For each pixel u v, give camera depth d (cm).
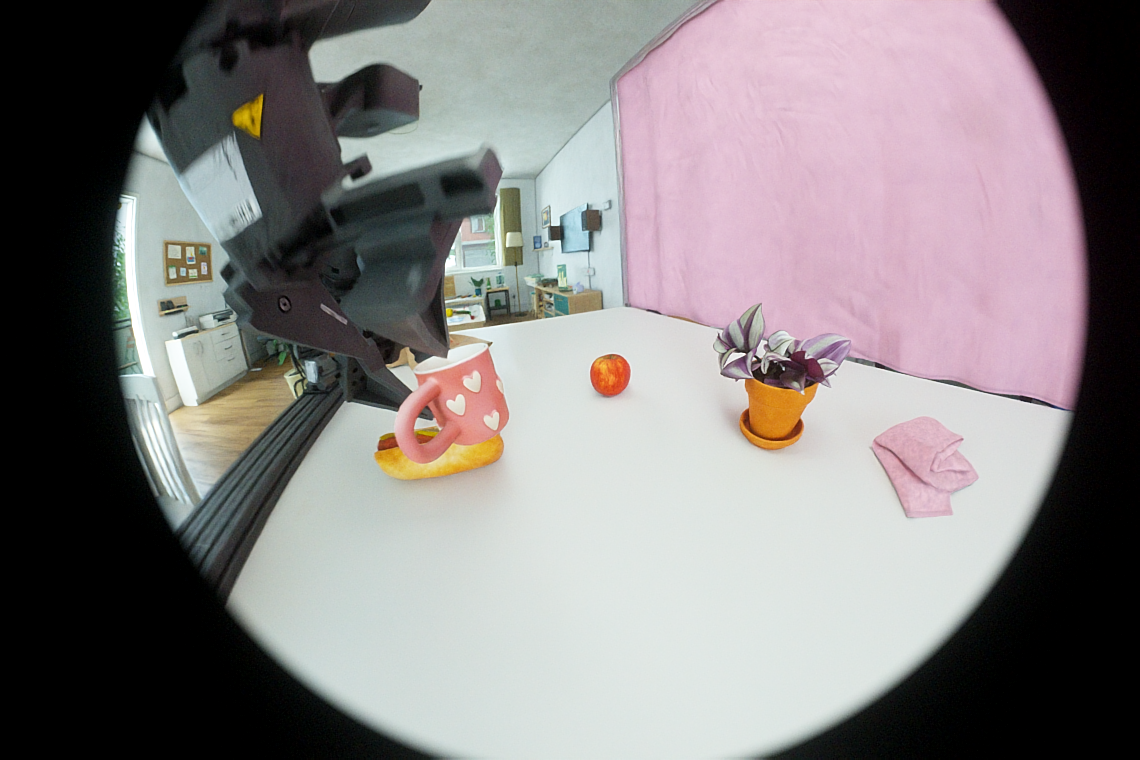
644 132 89.6
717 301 70.2
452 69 144.3
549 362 53.7
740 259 63.2
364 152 222.0
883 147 24.9
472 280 439.3
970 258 12.8
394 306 5.0
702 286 74.8
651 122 84.2
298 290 7.1
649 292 101.2
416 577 8.2
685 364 48.5
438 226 6.2
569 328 80.2
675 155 77.8
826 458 17.5
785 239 49.4
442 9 79.7
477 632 5.6
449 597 7.6
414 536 11.9
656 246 94.5
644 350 58.0
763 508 14.8
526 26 117.1
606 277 286.1
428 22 85.8
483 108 219.0
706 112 61.4
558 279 342.6
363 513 11.9
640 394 38.8
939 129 12.3
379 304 5.0
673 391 38.8
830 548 8.1
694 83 61.7
